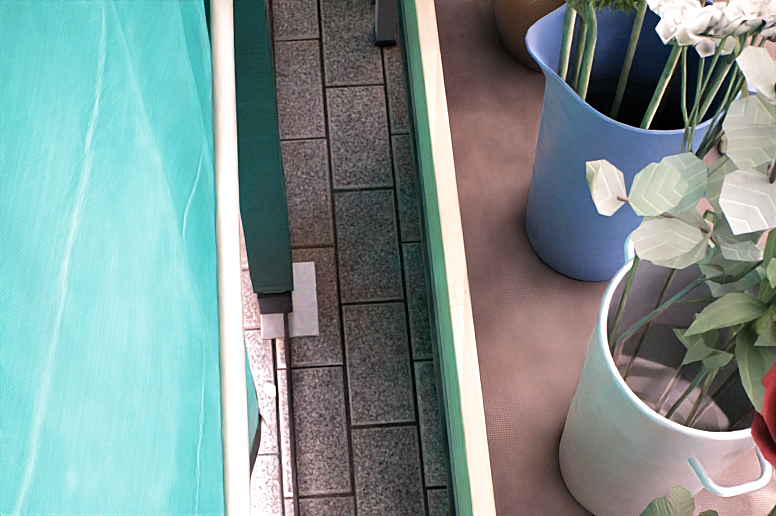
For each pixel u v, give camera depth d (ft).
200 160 3.757
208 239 4.084
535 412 3.080
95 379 2.066
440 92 3.099
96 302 2.039
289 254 5.741
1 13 1.438
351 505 6.048
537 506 2.988
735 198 1.728
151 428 2.608
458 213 2.968
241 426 3.187
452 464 3.056
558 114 2.638
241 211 5.328
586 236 2.978
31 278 1.651
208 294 4.261
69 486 1.942
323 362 6.327
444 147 3.037
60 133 1.748
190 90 3.539
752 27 1.524
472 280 3.214
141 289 2.470
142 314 2.472
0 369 1.550
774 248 1.775
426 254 5.464
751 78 1.428
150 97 3.069
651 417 2.250
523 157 3.361
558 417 3.077
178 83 3.309
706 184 1.745
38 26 1.614
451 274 2.905
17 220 1.568
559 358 3.138
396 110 6.922
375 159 6.800
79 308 1.926
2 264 1.522
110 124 2.095
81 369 1.965
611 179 1.690
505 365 3.126
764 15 1.505
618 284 2.355
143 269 2.471
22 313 1.623
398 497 6.073
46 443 1.791
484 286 3.208
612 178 1.690
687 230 1.761
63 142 1.767
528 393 3.099
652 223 1.785
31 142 1.603
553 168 2.825
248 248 5.651
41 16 1.635
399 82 6.996
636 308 2.613
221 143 3.500
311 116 6.895
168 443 2.834
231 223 3.405
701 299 1.997
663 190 1.658
